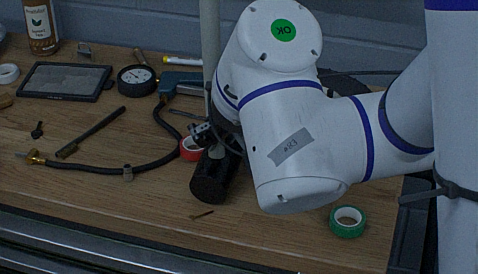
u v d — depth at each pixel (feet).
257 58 2.520
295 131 2.466
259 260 3.493
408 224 5.256
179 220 3.587
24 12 4.639
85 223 3.731
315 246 3.433
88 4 4.900
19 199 3.788
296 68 2.539
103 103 4.390
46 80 4.556
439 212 0.963
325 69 4.192
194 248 3.583
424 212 5.144
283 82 2.527
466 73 0.827
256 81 2.559
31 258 4.092
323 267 3.389
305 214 3.608
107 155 3.995
